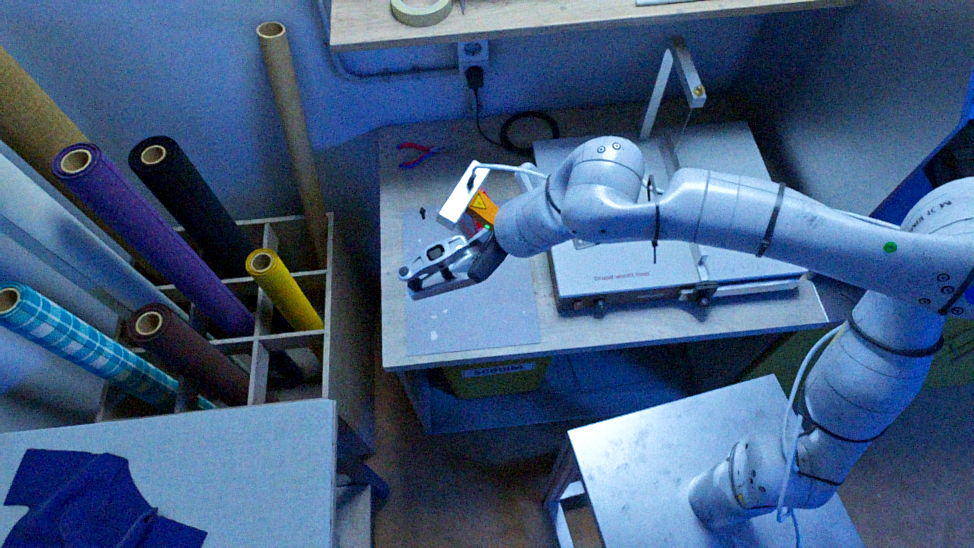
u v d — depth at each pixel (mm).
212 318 1535
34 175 1462
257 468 1113
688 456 1093
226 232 1533
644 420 1127
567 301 1199
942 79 864
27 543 1058
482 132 1490
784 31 1255
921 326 579
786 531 1028
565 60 1383
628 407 1950
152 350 1222
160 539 1055
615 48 1366
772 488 765
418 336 1228
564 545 1723
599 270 1196
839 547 1014
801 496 764
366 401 1935
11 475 1121
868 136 1030
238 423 1155
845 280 516
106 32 1204
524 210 660
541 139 1474
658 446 1103
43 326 1125
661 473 1080
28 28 1180
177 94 1361
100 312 1664
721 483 899
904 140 949
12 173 1058
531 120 1504
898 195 1320
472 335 1226
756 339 1518
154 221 1197
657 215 536
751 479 784
